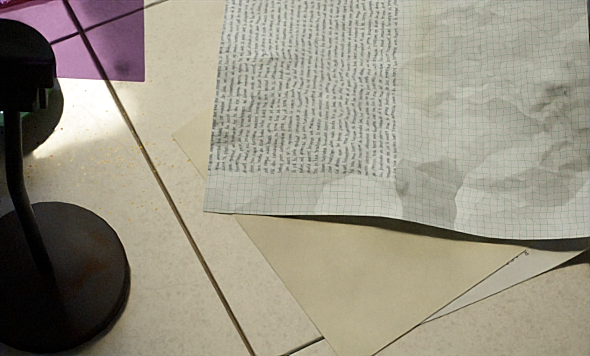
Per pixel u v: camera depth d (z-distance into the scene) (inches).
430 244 30.73
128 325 29.44
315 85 32.52
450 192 31.61
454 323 29.91
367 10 34.68
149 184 31.48
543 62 32.09
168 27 34.11
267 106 32.04
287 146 31.59
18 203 25.95
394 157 31.65
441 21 33.89
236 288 30.10
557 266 30.86
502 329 29.88
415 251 30.58
